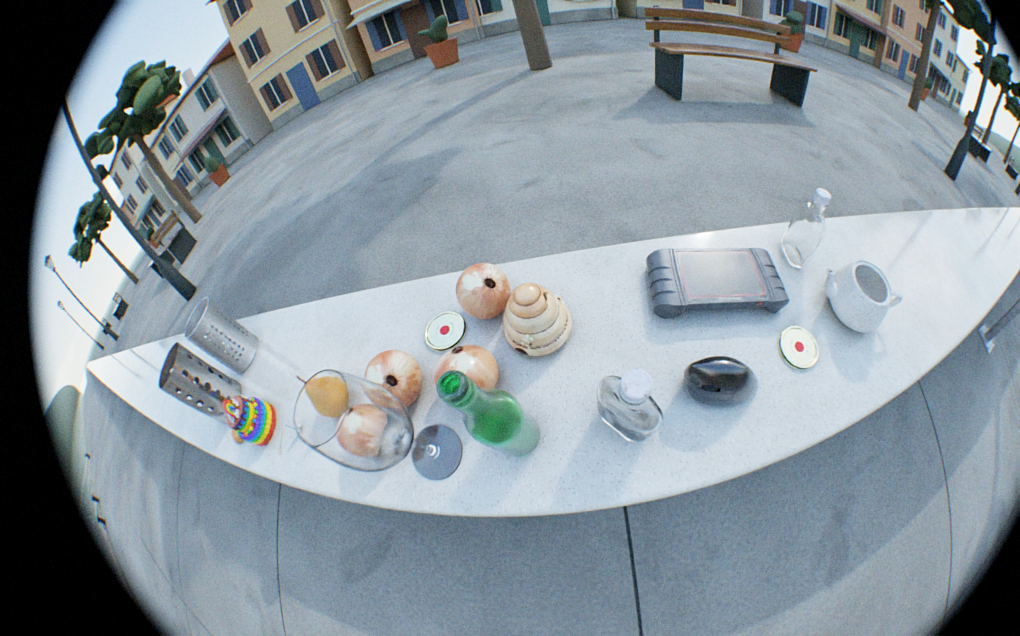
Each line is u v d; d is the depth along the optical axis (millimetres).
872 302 299
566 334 429
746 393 320
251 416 362
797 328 381
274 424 402
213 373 390
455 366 355
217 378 396
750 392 323
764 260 430
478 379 355
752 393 328
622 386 240
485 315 453
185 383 303
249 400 390
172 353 320
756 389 332
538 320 391
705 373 319
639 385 238
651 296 449
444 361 366
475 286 437
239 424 331
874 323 307
